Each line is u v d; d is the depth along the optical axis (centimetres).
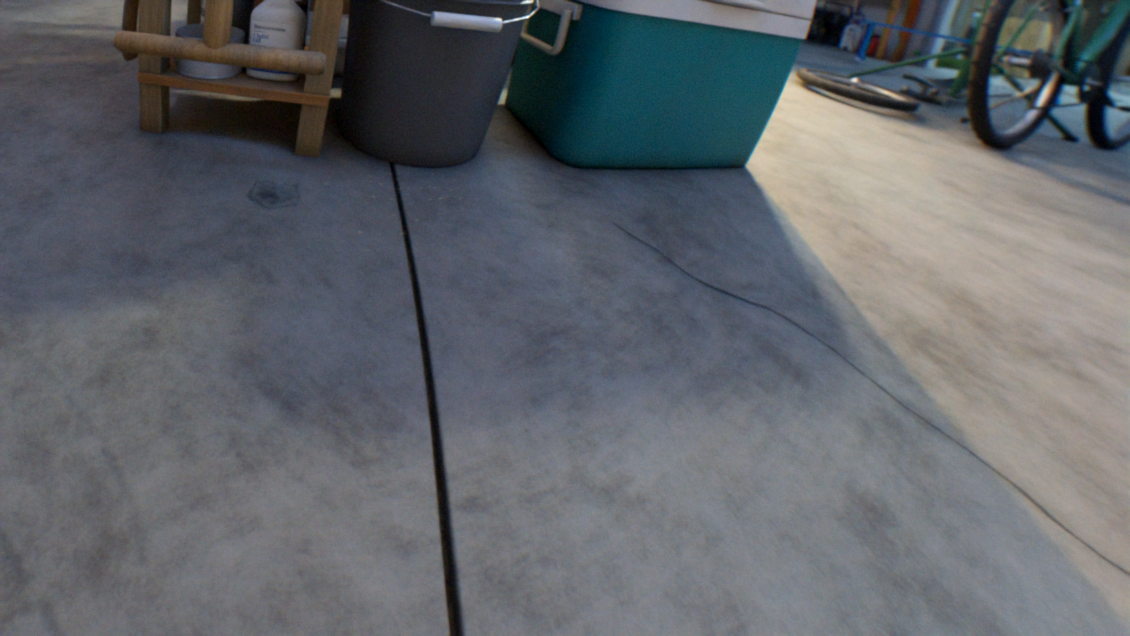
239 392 23.1
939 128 47.1
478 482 14.2
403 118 57.6
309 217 46.5
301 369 25.4
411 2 53.5
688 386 16.6
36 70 89.3
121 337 27.4
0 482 13.0
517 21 53.1
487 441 17.2
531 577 7.7
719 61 46.0
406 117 57.3
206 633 6.6
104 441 17.7
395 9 55.3
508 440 16.9
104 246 38.7
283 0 60.4
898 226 23.1
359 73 62.8
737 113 46.9
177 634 6.4
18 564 8.5
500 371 23.3
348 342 28.2
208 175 54.8
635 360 20.8
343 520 12.8
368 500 14.0
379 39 58.2
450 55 52.8
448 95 54.5
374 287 34.9
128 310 30.5
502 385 21.9
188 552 10.7
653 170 52.8
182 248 39.8
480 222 44.6
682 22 46.5
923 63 141.9
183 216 45.4
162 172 54.5
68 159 55.0
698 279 27.9
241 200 49.5
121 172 53.4
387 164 59.6
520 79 77.6
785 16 40.7
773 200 37.7
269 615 7.5
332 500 14.2
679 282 28.3
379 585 8.7
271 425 20.2
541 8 71.6
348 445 18.4
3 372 21.6
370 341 28.2
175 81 62.0
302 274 36.9
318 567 10.0
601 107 52.8
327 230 44.1
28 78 84.0
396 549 10.6
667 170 52.2
